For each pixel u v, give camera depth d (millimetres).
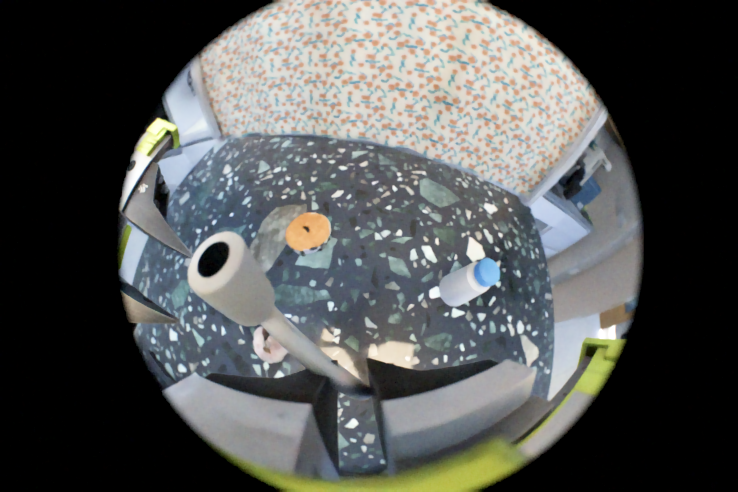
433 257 325
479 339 260
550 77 134
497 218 409
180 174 652
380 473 117
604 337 974
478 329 269
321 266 286
